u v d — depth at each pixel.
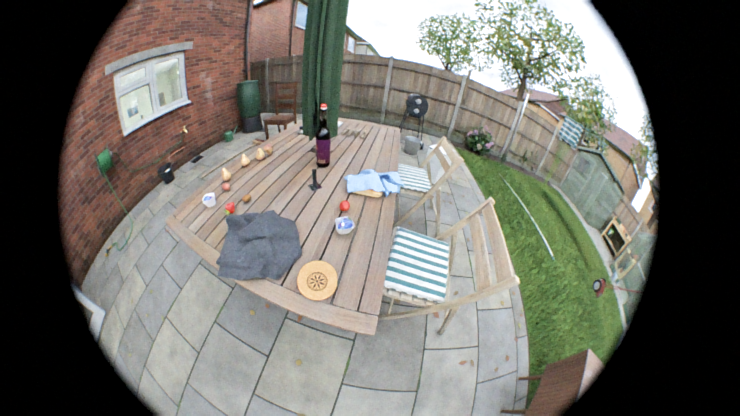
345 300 0.354
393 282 0.644
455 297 0.998
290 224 0.478
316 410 0.368
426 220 1.634
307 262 0.423
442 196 1.990
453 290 1.045
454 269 1.196
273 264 0.370
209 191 0.579
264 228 0.422
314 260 0.431
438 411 0.332
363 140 1.144
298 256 0.422
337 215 0.573
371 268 0.430
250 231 0.404
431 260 0.738
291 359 0.612
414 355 0.685
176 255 0.881
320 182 0.711
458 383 0.472
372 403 0.435
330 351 0.695
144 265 0.629
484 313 0.859
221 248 0.397
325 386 0.510
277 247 0.421
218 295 0.792
